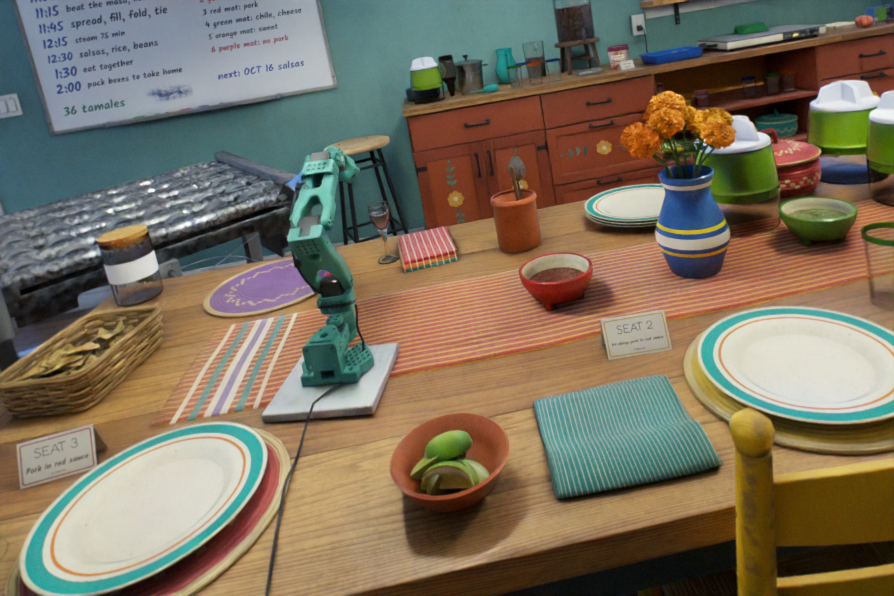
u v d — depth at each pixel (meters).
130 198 2.442
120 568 0.616
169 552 0.625
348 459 0.756
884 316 0.871
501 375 0.879
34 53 3.196
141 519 0.696
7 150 3.273
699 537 0.602
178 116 3.336
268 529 0.665
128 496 0.738
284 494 0.704
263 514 0.682
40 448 0.815
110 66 3.245
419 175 3.037
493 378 0.875
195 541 0.633
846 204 1.136
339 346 0.894
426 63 3.090
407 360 0.955
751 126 1.191
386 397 0.871
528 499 0.649
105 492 0.742
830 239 1.093
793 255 1.095
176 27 3.247
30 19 3.167
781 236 1.180
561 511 0.626
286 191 1.045
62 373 0.990
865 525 0.505
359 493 0.696
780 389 0.739
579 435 0.723
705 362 0.791
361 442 0.783
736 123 1.215
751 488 0.491
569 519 0.615
